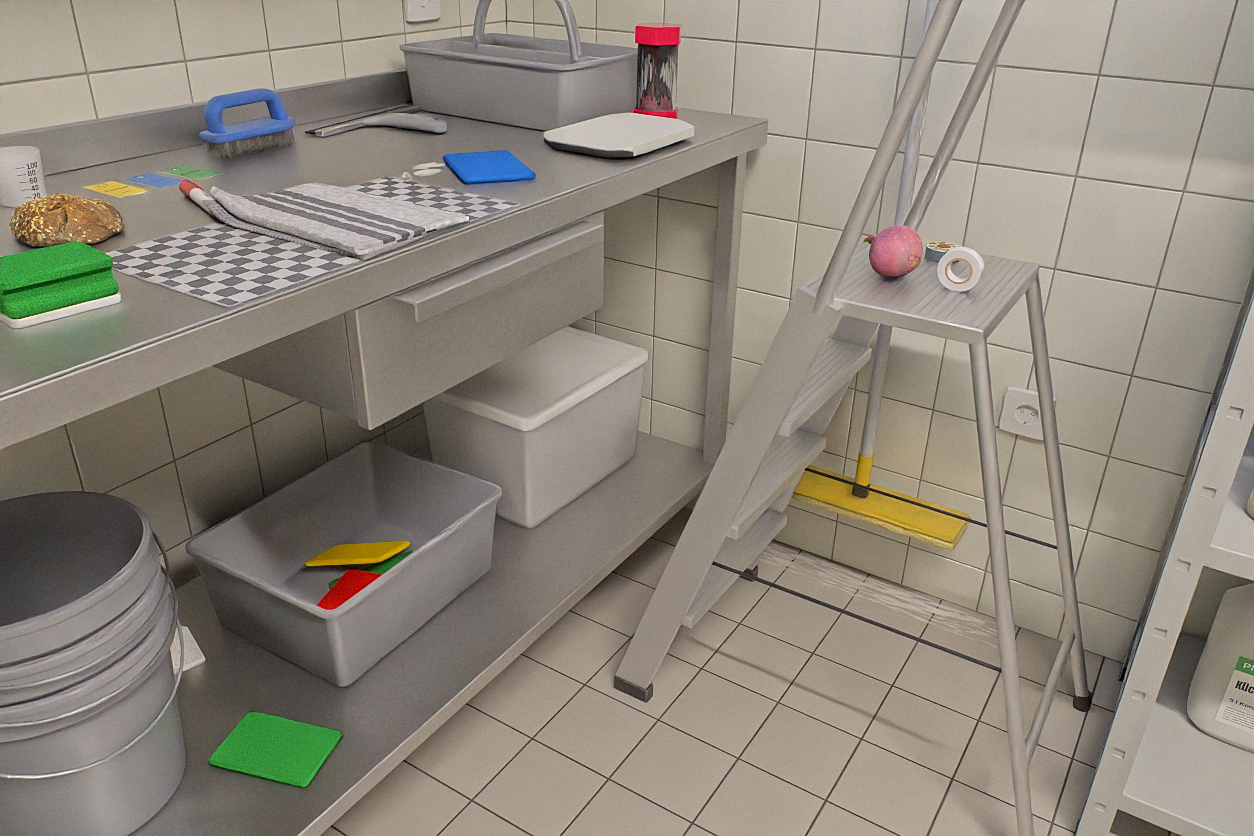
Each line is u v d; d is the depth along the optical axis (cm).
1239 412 112.8
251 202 116.1
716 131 164.5
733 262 185.6
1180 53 141.1
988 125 158.9
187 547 148.7
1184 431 160.4
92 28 133.2
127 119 138.7
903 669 179.8
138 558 111.9
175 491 164.1
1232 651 142.7
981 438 124.4
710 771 157.9
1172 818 137.3
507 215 120.0
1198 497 118.5
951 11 106.5
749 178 185.6
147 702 117.7
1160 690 158.9
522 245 124.3
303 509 168.4
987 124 159.0
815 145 176.1
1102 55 146.6
